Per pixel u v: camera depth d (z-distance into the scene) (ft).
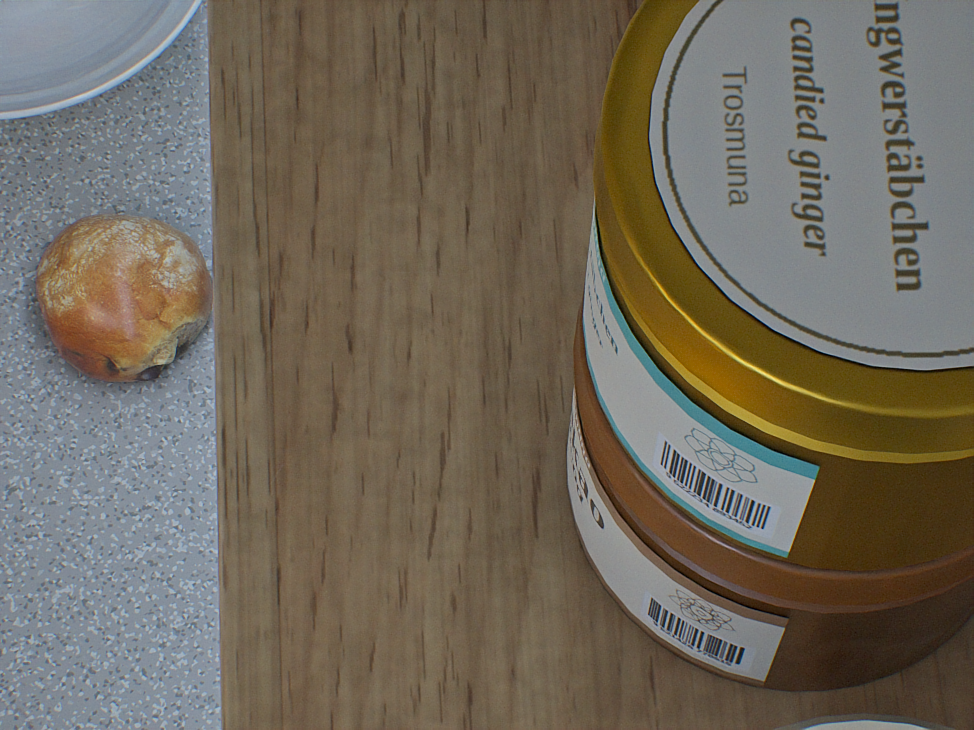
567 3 1.831
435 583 1.653
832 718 1.398
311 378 1.710
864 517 1.327
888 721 1.396
